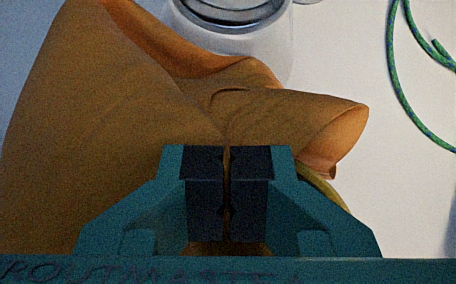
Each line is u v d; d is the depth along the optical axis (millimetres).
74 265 65
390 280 63
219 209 106
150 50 238
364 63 282
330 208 89
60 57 178
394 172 263
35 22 282
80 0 201
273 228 102
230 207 108
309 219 88
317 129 158
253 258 68
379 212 256
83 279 63
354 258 68
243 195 101
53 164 149
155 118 133
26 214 151
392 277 63
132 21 227
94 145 141
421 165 265
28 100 181
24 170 159
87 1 202
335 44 285
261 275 64
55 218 145
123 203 91
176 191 97
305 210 88
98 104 149
